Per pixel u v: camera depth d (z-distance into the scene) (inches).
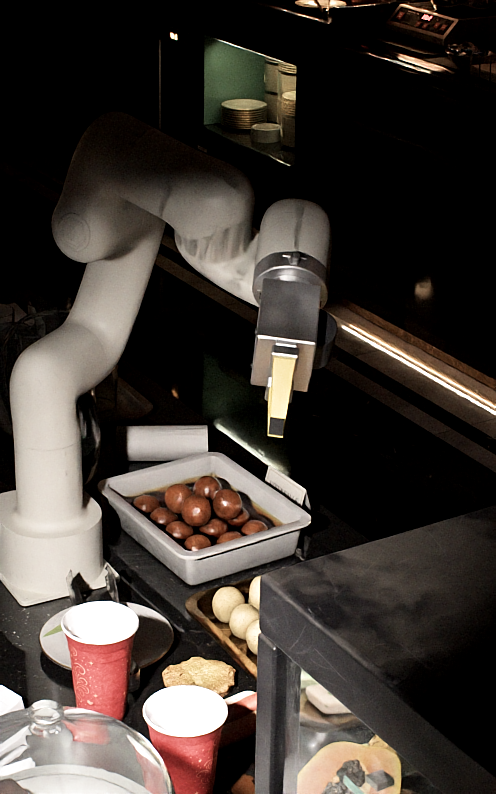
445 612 40.78
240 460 88.32
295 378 62.23
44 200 261.72
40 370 71.40
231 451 89.37
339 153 207.24
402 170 195.87
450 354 194.23
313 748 63.92
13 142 296.37
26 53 290.12
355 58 198.43
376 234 203.32
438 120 187.69
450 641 39.50
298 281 62.71
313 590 41.76
